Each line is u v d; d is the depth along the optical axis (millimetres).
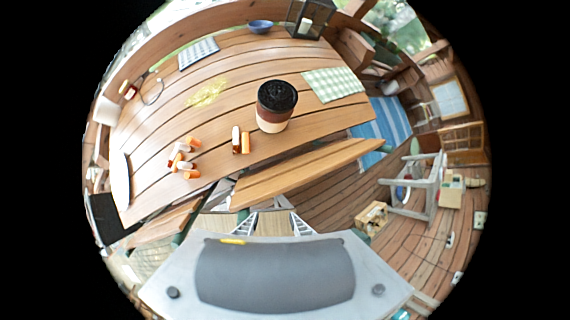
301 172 222
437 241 352
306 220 1079
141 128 203
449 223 333
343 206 1169
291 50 327
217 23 201
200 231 61
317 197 1106
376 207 1134
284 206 454
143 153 211
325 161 238
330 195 1136
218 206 916
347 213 1194
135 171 199
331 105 349
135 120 189
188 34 171
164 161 236
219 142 277
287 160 346
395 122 1468
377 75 1148
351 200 1194
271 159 1023
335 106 354
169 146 241
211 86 269
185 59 225
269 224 380
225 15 175
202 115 266
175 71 229
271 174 265
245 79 292
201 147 266
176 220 175
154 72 193
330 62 362
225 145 281
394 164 1408
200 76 258
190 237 52
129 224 163
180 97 245
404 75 941
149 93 201
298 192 1066
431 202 573
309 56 342
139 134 201
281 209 403
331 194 1139
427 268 250
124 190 167
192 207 221
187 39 195
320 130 336
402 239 734
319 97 337
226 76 279
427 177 1180
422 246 471
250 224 114
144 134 210
